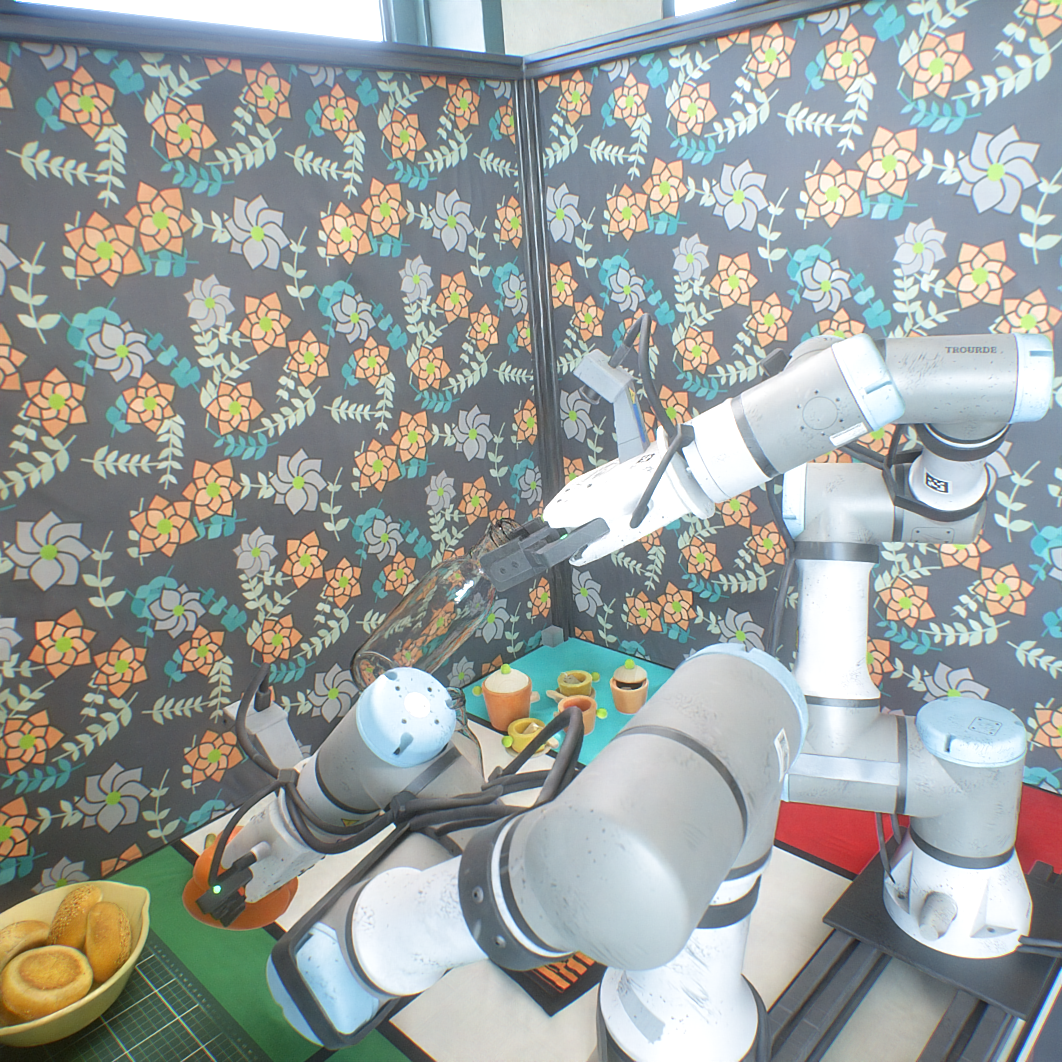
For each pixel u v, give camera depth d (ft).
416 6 4.908
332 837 2.094
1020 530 3.385
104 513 3.293
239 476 3.658
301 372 3.786
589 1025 2.691
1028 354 2.010
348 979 1.513
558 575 5.091
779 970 2.833
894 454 2.621
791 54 3.481
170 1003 2.879
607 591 4.993
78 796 3.395
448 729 1.894
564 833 1.153
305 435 3.850
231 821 2.012
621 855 1.111
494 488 4.726
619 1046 1.626
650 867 1.101
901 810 2.645
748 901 1.503
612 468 2.143
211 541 3.617
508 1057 2.607
